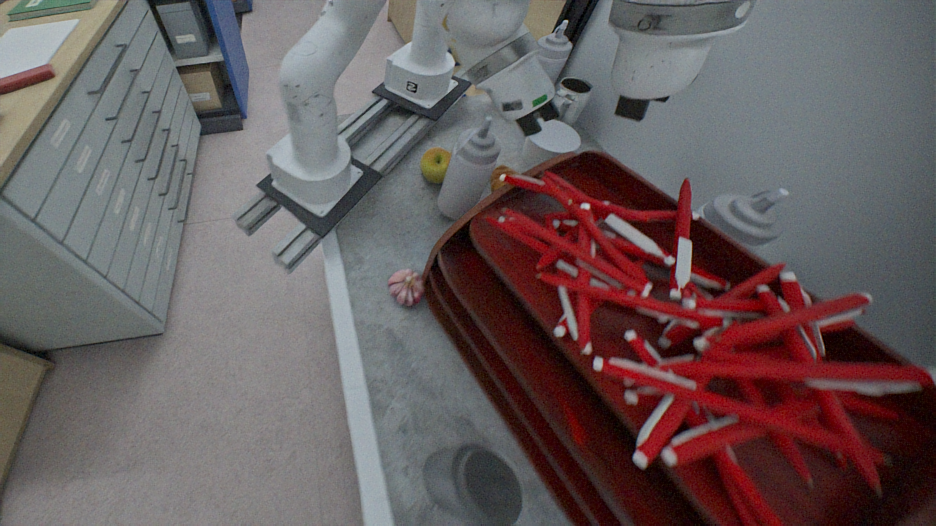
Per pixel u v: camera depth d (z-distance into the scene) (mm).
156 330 1149
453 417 435
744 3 218
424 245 600
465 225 429
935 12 325
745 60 472
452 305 455
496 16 322
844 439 208
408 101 802
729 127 502
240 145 1898
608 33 670
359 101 2087
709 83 518
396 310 529
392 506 385
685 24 230
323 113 491
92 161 907
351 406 454
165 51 1534
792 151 439
